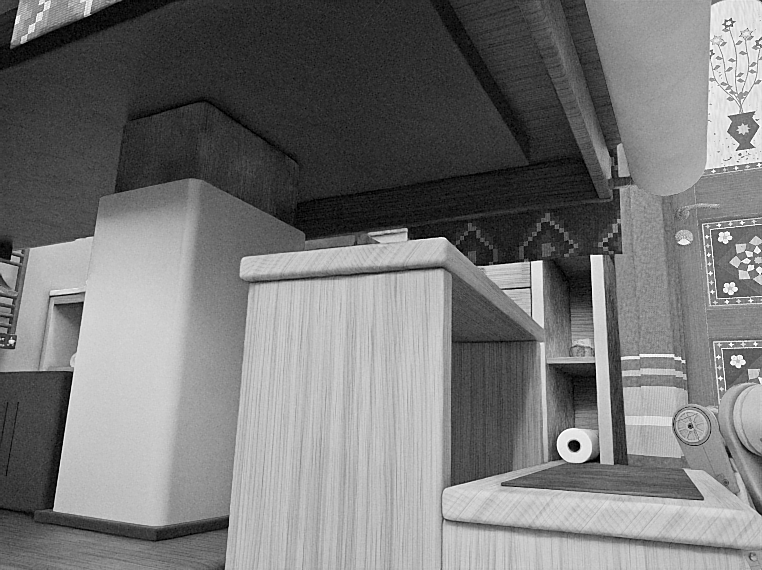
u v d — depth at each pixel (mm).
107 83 702
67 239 1334
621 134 692
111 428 654
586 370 2217
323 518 424
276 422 457
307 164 903
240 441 467
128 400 651
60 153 895
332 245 1471
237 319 725
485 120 756
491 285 536
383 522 406
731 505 340
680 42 491
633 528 336
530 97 774
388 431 419
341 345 449
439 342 418
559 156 937
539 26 523
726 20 2351
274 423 458
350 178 949
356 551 409
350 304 454
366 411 429
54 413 728
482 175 1005
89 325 708
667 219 1972
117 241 718
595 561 348
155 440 620
